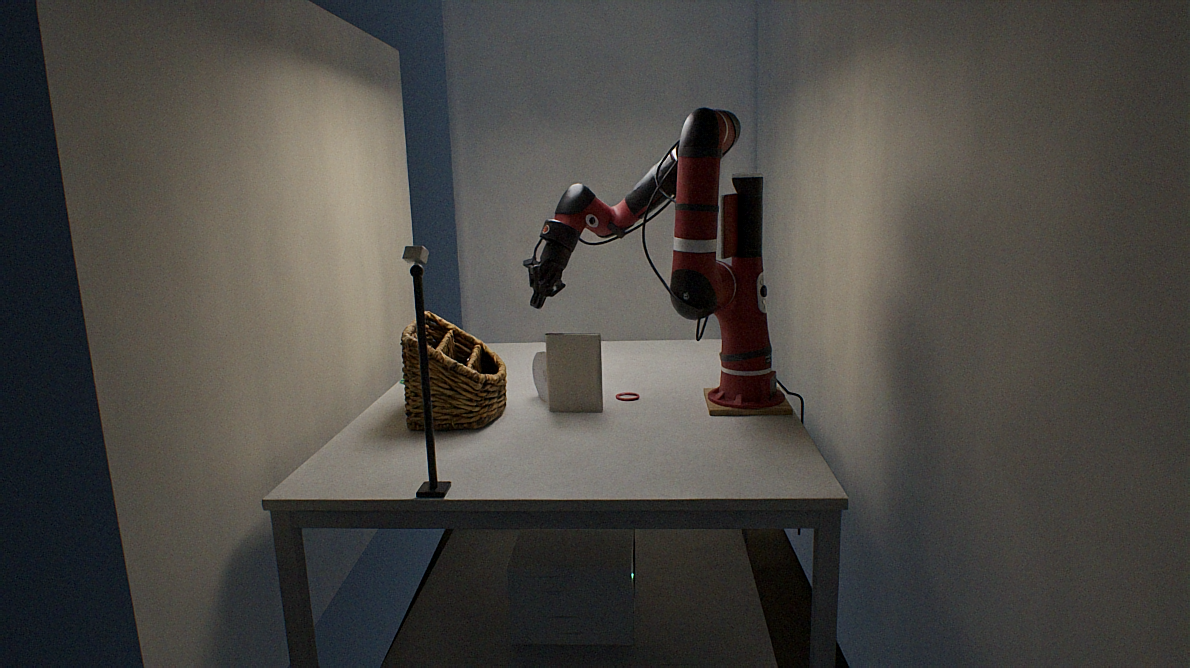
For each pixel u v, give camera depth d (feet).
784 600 9.509
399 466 5.940
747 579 8.496
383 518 5.398
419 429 6.719
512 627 7.428
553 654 7.283
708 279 6.408
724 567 8.771
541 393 7.576
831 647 5.365
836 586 5.270
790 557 10.554
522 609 7.381
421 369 5.235
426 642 7.534
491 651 7.360
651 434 6.472
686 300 6.453
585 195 6.955
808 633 8.814
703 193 6.236
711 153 6.180
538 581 7.310
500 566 8.967
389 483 5.614
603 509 5.237
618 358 9.132
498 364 7.421
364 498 5.363
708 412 7.002
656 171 6.812
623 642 7.379
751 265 6.832
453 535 9.783
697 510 5.196
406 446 6.379
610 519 5.283
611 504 5.226
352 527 5.429
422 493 5.340
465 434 6.629
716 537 9.494
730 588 8.326
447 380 6.618
